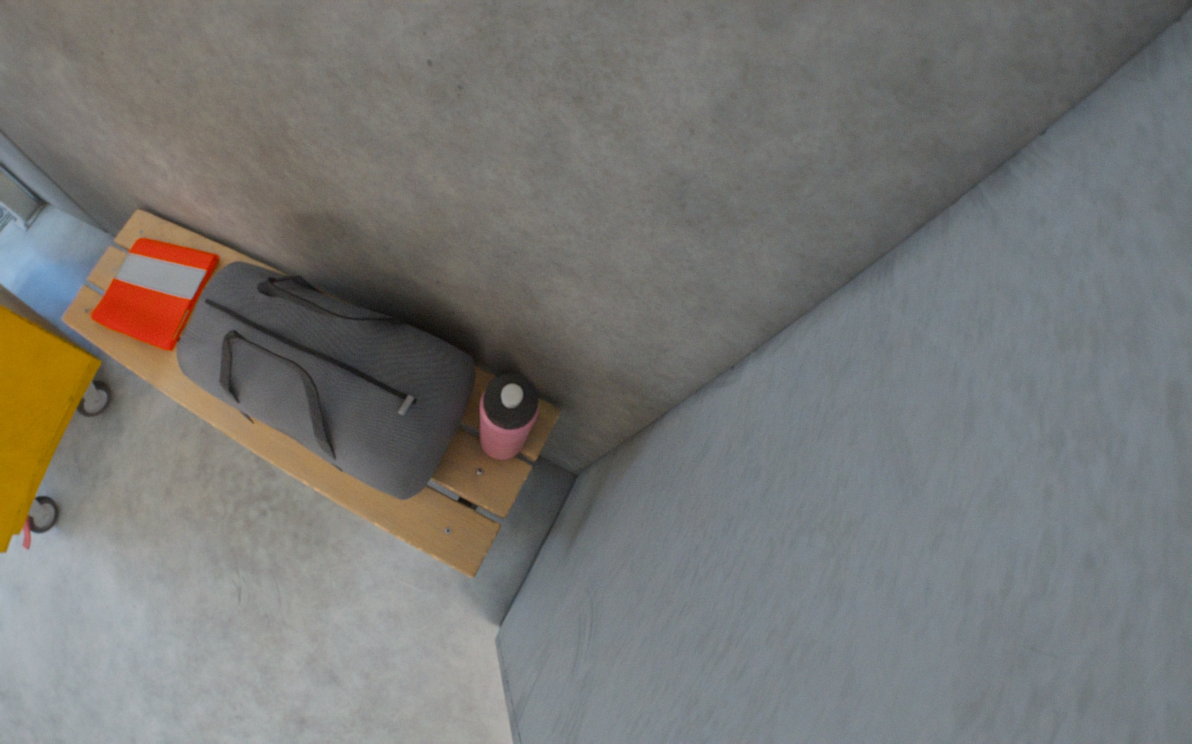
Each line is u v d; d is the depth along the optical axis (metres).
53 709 0.962
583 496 0.893
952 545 0.113
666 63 0.192
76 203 1.066
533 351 0.635
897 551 0.138
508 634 0.883
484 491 0.726
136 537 1.086
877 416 0.182
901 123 0.147
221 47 0.291
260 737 1.016
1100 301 0.073
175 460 1.132
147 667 1.023
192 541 1.097
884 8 0.106
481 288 0.539
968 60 0.100
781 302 0.313
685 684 0.234
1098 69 0.059
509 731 1.061
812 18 0.130
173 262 0.753
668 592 0.323
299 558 1.110
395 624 1.096
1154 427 0.051
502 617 1.113
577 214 0.345
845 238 0.229
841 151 0.182
